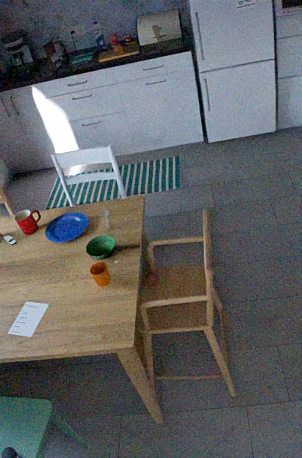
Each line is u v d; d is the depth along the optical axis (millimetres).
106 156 2197
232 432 1693
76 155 2222
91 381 2029
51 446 1804
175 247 2653
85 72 3149
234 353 1980
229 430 1703
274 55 2961
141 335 1866
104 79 3225
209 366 1956
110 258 1613
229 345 2020
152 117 3442
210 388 1869
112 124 3494
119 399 1922
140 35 3232
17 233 1884
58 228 1836
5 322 1468
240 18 2786
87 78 3222
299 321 2038
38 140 3617
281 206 2742
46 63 3490
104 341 1311
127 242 1667
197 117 3434
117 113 3424
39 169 3888
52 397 2003
